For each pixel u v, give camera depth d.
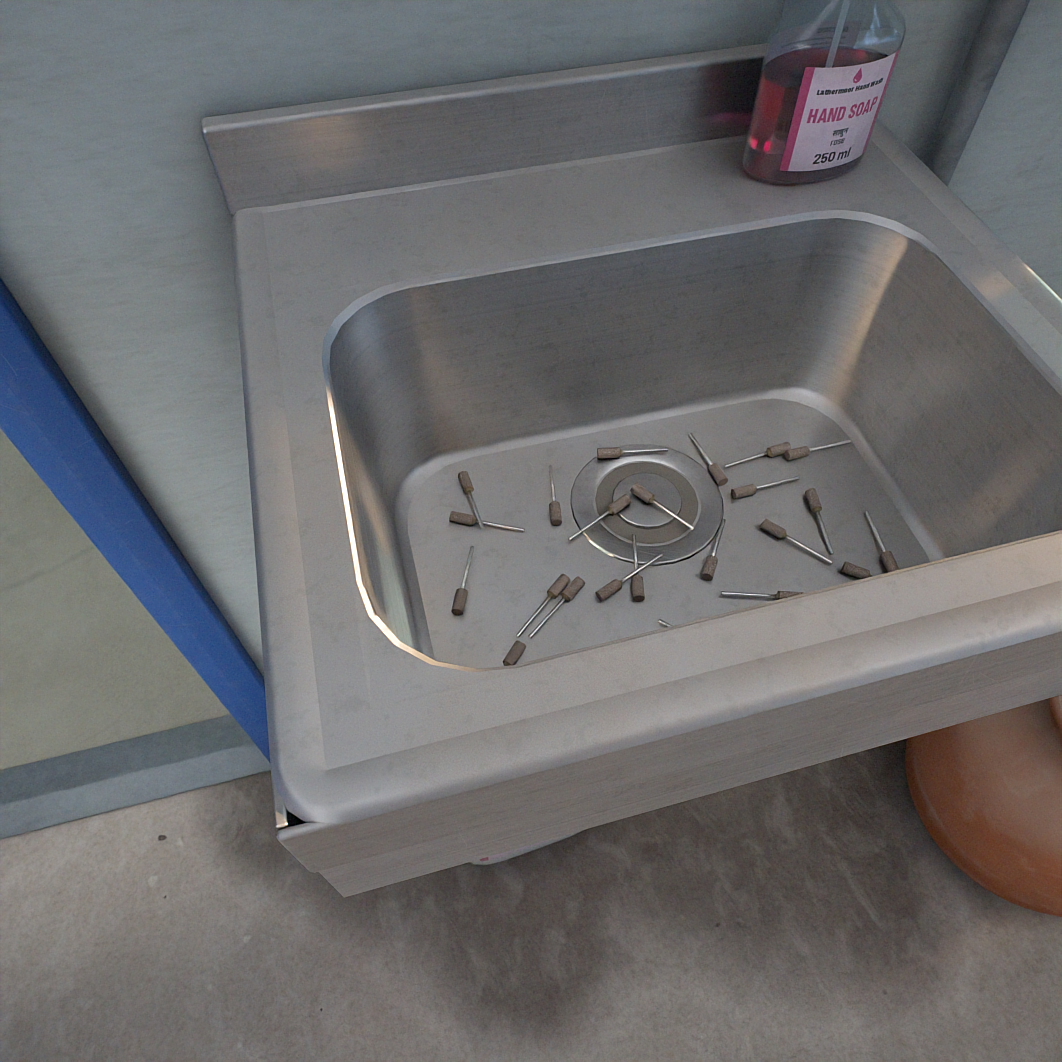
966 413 0.420
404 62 0.419
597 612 0.434
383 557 0.377
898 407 0.469
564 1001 0.913
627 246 0.428
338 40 0.403
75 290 0.471
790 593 0.434
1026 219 0.632
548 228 0.435
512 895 0.979
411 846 0.297
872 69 0.411
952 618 0.291
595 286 0.439
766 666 0.280
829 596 0.298
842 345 0.496
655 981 0.925
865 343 0.484
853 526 0.468
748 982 0.924
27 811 1.037
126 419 0.554
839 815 1.034
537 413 0.496
